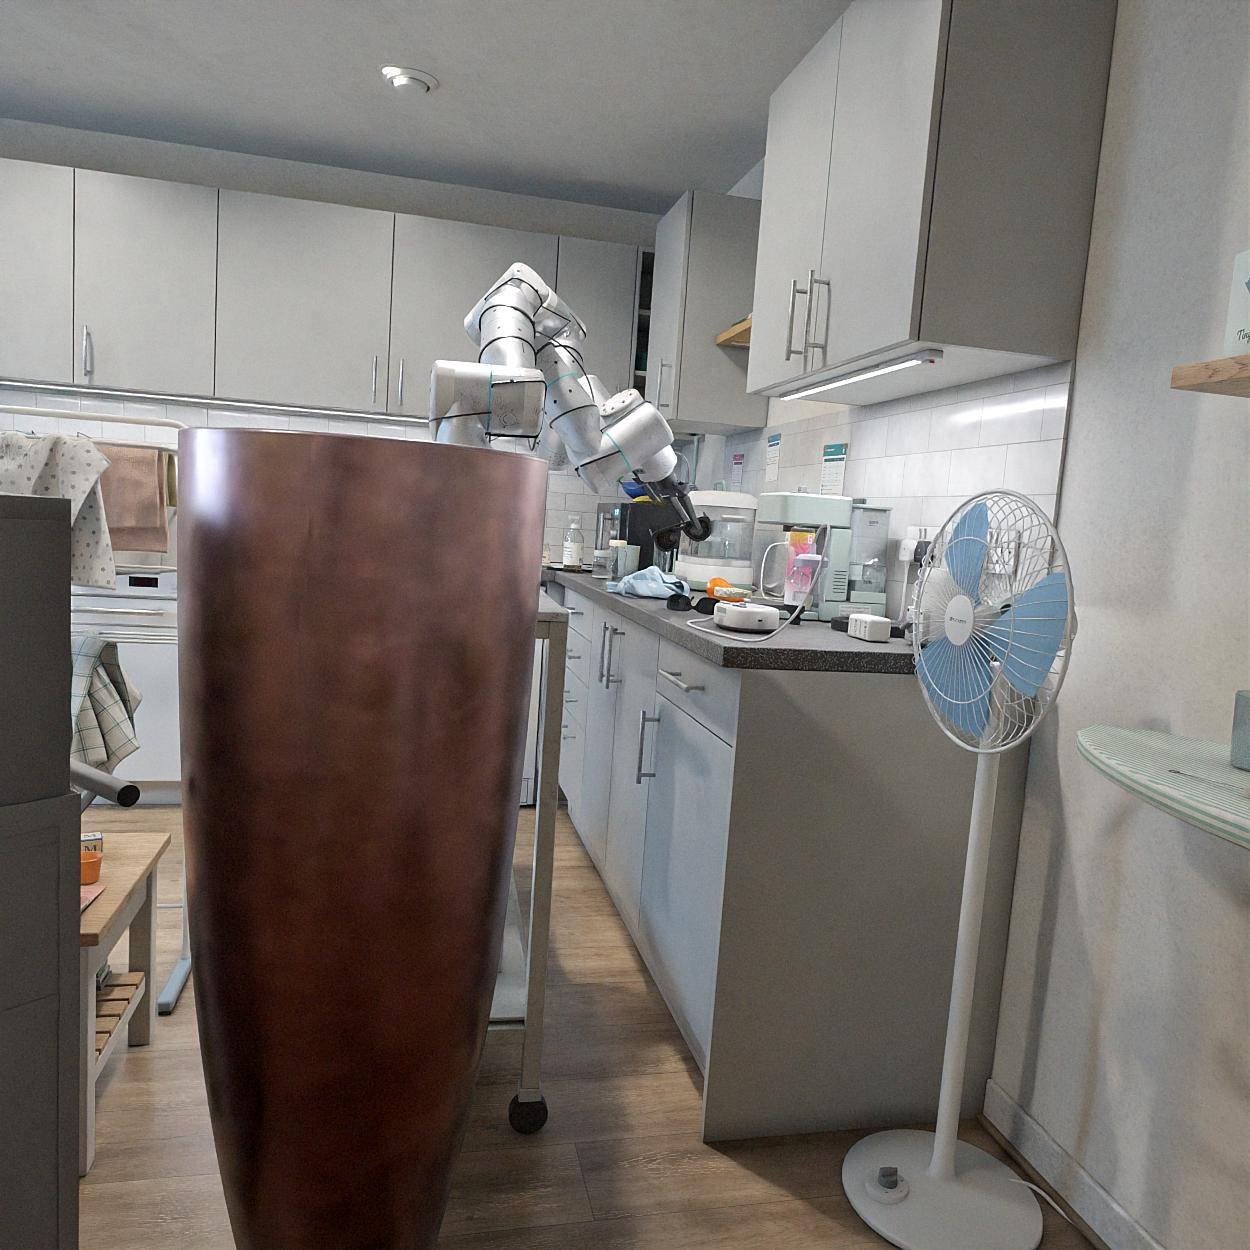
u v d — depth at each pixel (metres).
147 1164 1.575
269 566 1.001
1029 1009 1.758
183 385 3.391
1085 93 1.648
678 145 3.272
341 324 3.485
